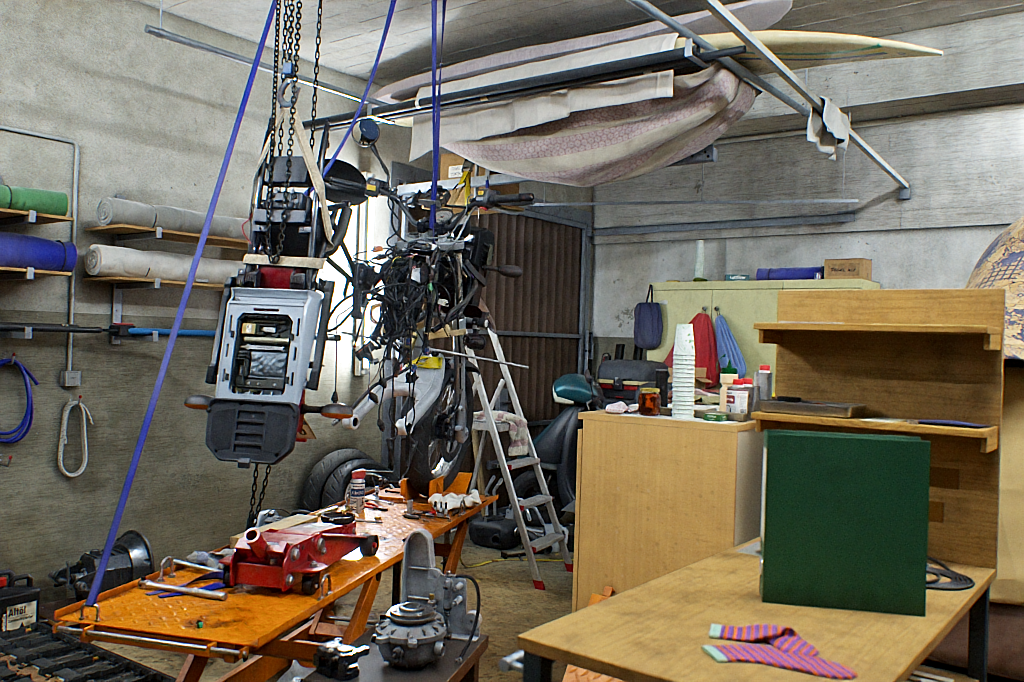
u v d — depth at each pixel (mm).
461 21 4344
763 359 6110
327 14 4311
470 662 2480
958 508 2007
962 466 2004
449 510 3911
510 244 6608
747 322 6188
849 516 1610
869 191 6095
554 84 3935
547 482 6083
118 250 3961
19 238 3612
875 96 4376
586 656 1330
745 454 3009
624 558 3122
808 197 6356
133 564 3936
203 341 4553
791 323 2085
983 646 1932
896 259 6010
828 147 4234
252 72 3169
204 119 4525
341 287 5287
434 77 3328
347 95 4423
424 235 3789
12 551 3832
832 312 2191
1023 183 5524
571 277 7274
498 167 4503
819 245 6334
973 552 1986
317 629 3598
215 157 4582
